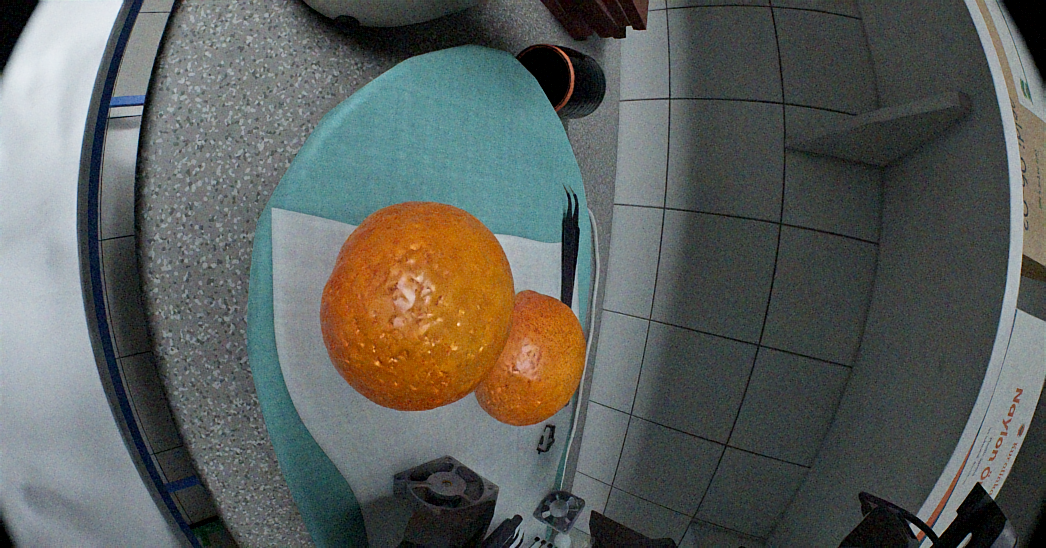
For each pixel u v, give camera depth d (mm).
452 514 142
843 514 229
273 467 183
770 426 455
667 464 583
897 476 155
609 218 566
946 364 127
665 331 560
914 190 201
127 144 398
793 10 300
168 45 77
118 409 71
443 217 140
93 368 58
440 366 132
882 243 302
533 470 342
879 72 229
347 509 157
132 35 265
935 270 162
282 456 126
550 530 447
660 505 601
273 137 153
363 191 140
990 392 63
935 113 107
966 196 100
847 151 298
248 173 147
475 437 245
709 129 455
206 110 113
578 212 285
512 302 167
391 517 185
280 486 187
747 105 407
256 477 171
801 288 408
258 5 110
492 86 188
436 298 125
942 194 141
